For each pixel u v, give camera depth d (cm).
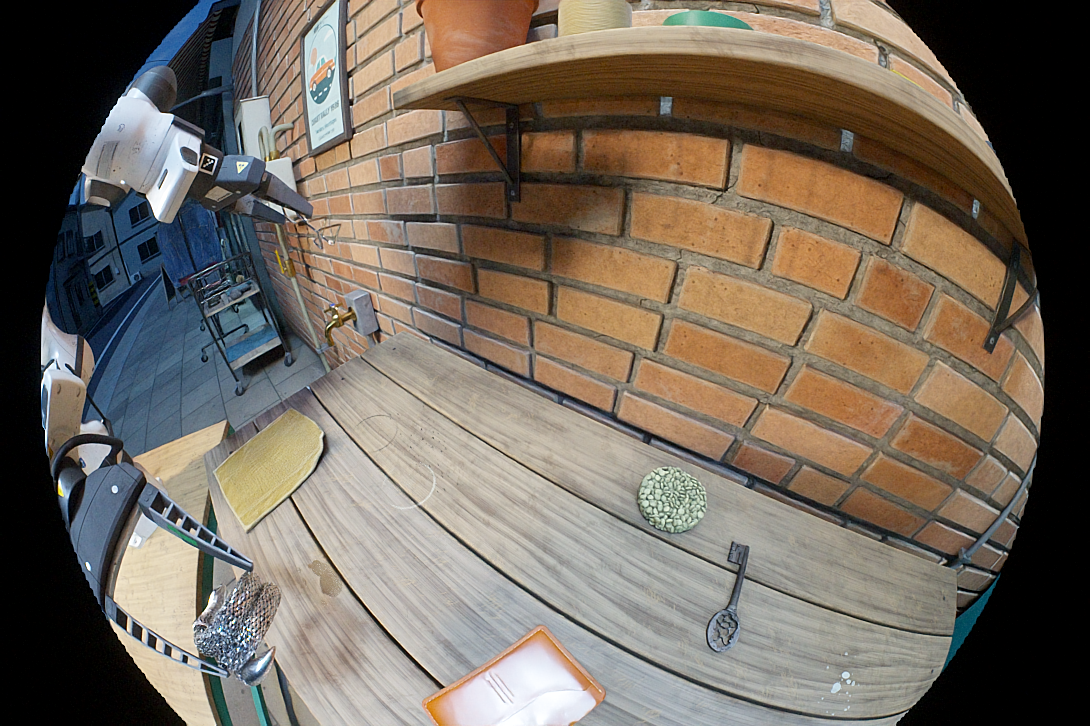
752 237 29.1
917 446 23.5
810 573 24.6
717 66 14.3
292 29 49.4
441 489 36.8
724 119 24.1
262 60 67.6
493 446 43.4
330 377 54.9
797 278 27.9
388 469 38.8
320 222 92.9
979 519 14.8
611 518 33.8
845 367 28.2
